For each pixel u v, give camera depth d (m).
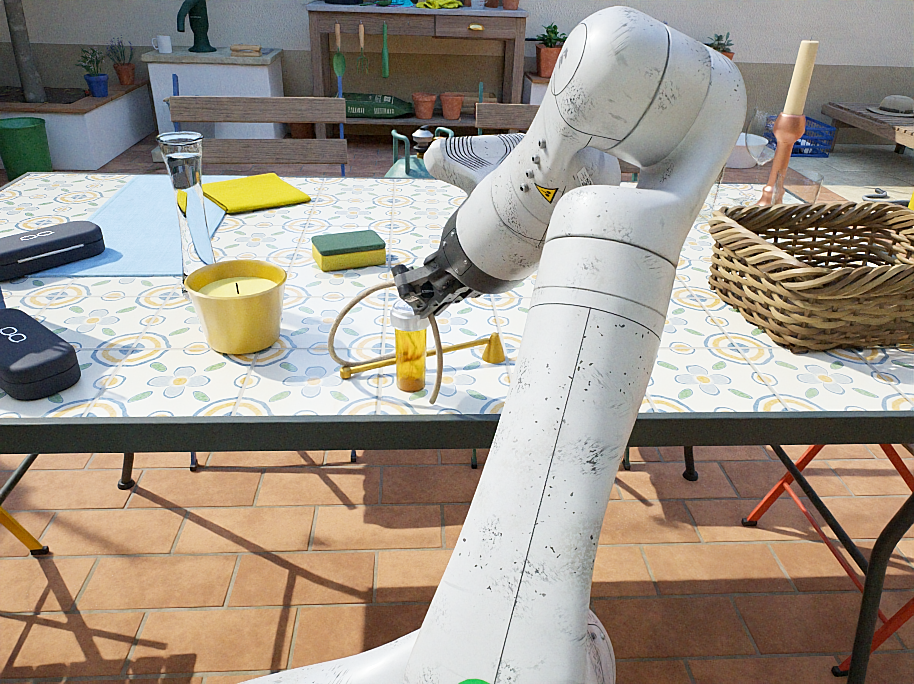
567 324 0.340
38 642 1.302
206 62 4.292
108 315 0.850
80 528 1.560
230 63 4.304
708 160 0.360
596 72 0.346
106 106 4.167
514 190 0.447
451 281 0.569
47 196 1.241
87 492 1.663
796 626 1.389
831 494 1.745
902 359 0.817
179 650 1.297
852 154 5.012
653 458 1.847
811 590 1.473
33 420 0.657
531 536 0.316
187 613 1.370
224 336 0.757
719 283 0.947
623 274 0.338
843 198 4.029
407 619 1.374
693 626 1.382
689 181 0.358
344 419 0.675
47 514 1.594
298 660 1.287
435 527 1.599
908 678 1.295
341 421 0.673
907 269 0.777
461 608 0.319
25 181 1.315
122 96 4.397
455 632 0.317
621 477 1.776
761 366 0.792
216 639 1.320
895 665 1.319
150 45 4.699
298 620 1.367
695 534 1.606
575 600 0.308
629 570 1.504
